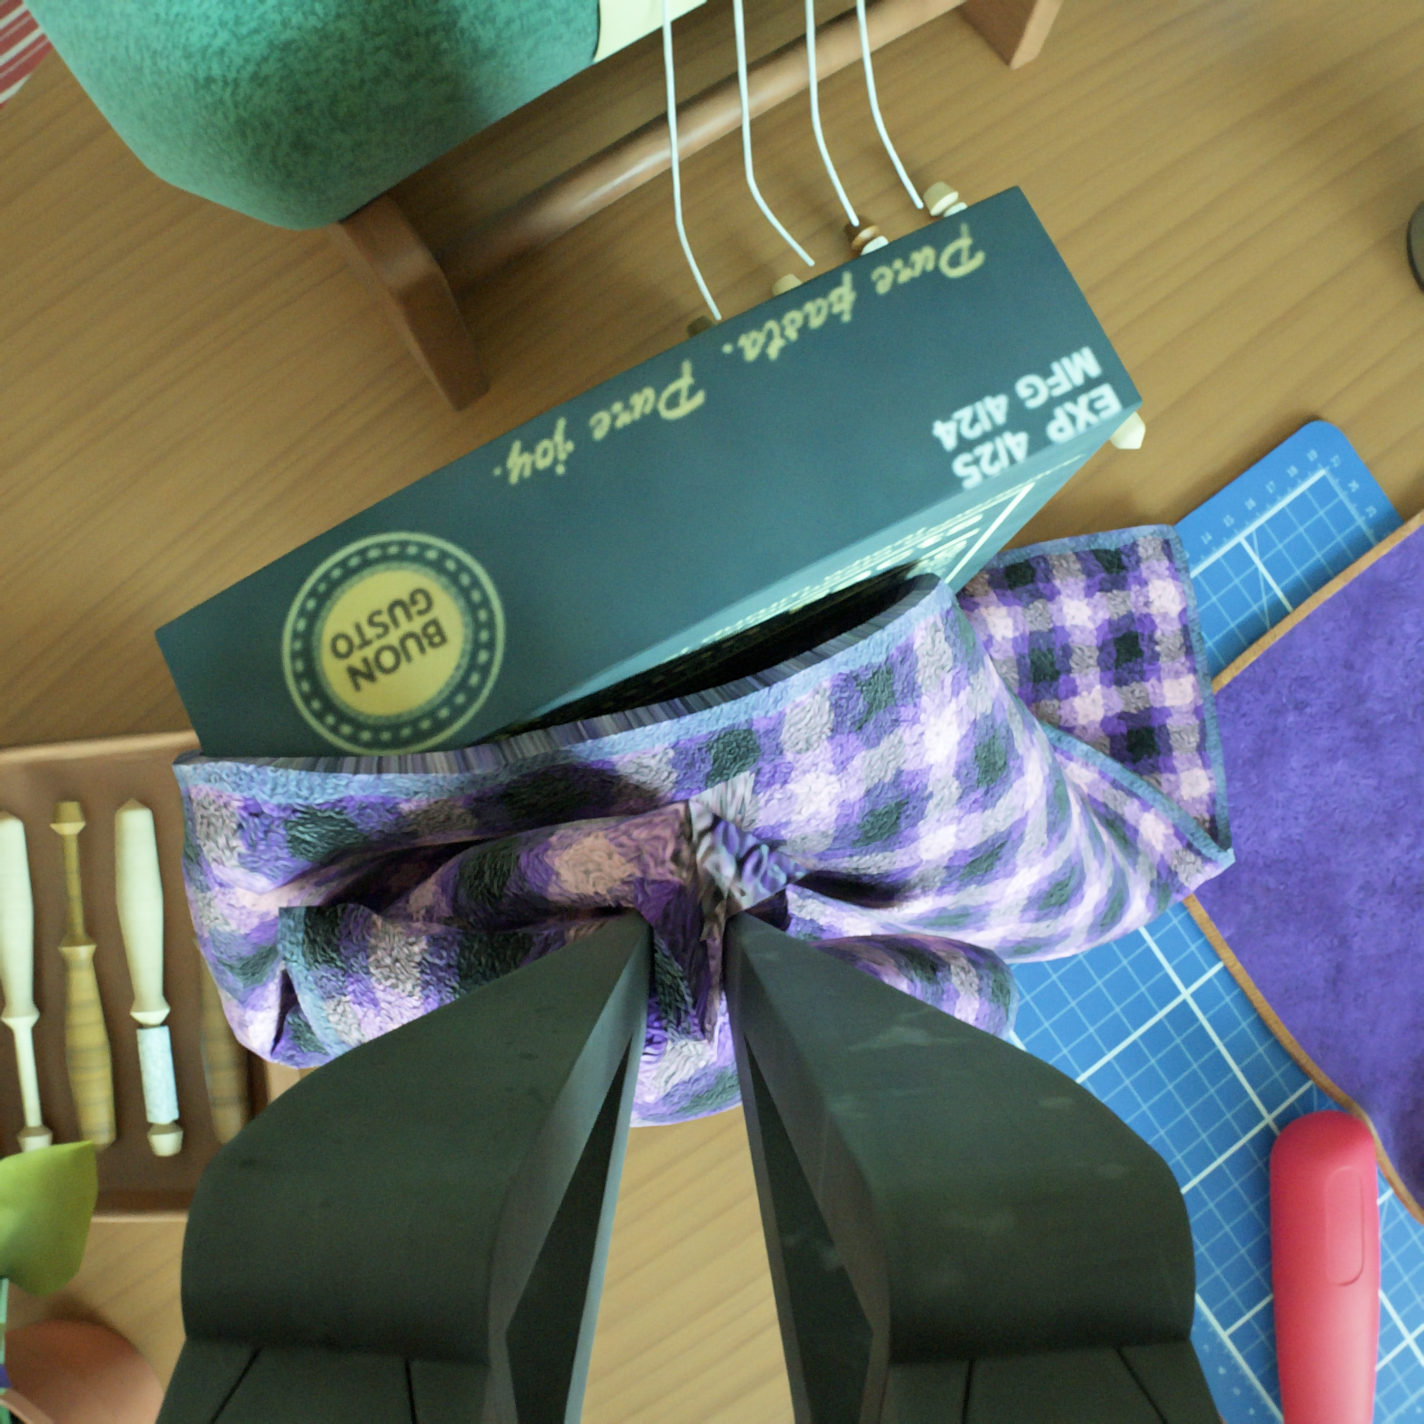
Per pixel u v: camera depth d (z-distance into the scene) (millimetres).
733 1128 341
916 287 156
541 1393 94
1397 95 383
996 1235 67
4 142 362
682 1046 136
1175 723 348
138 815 329
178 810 340
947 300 155
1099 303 369
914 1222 68
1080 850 278
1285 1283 322
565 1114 88
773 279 366
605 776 169
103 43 200
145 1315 328
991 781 227
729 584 156
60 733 345
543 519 158
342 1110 79
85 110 364
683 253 366
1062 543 356
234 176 235
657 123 342
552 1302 101
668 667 183
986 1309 66
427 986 150
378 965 152
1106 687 351
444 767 155
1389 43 386
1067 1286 66
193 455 354
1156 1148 343
